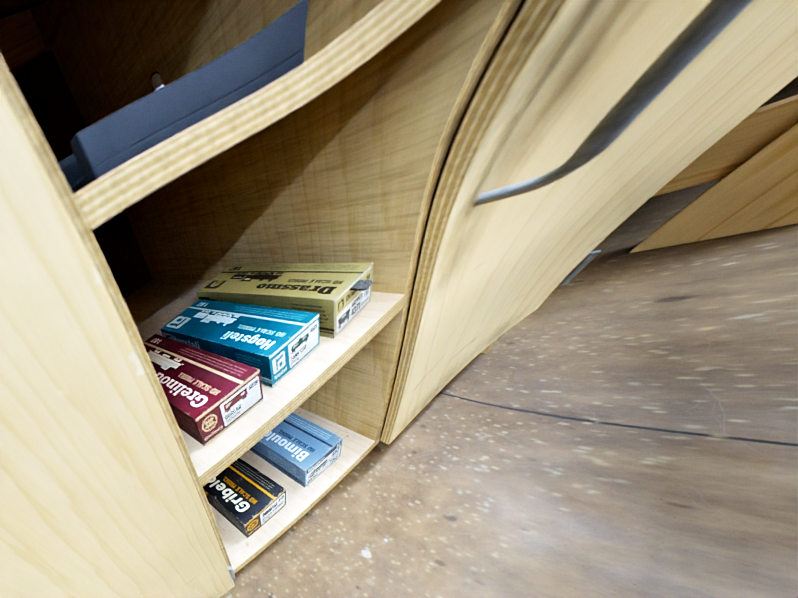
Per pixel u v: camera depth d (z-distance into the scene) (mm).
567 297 493
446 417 463
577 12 164
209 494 489
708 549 283
